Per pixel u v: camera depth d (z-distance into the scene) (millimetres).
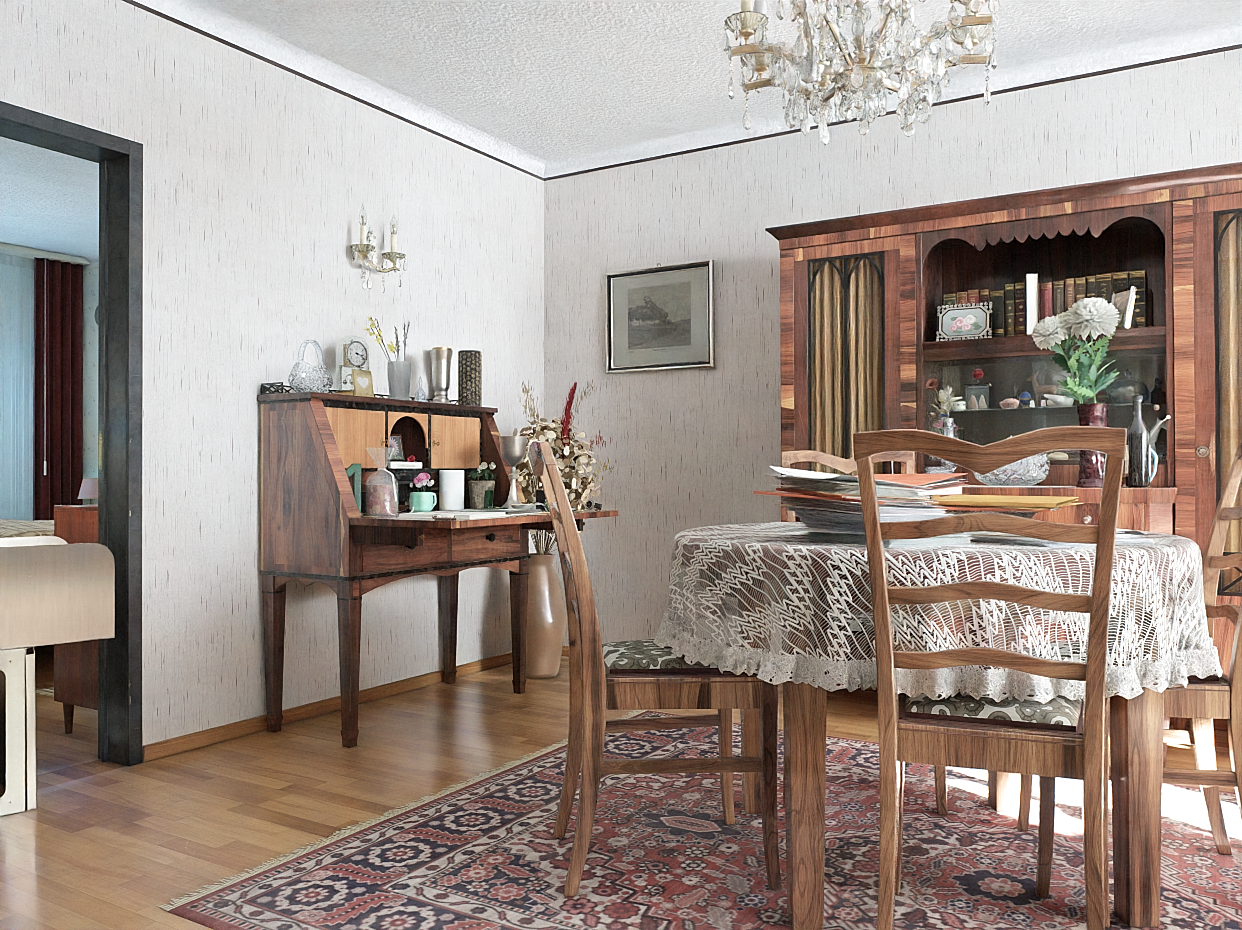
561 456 4562
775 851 2228
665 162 4844
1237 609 2230
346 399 3635
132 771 3151
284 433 3578
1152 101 3743
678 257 4803
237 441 3583
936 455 1672
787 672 2038
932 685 1814
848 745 3413
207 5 3410
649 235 4889
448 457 4165
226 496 3541
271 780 3058
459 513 3439
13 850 2487
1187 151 3682
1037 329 3314
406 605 4323
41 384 7168
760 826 2633
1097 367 3271
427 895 2207
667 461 4828
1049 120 3933
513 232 4999
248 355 3626
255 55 3654
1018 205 3539
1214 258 3235
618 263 4982
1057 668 1690
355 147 4084
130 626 3212
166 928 2059
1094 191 3400
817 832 2026
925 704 1850
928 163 4181
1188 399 3270
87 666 3501
